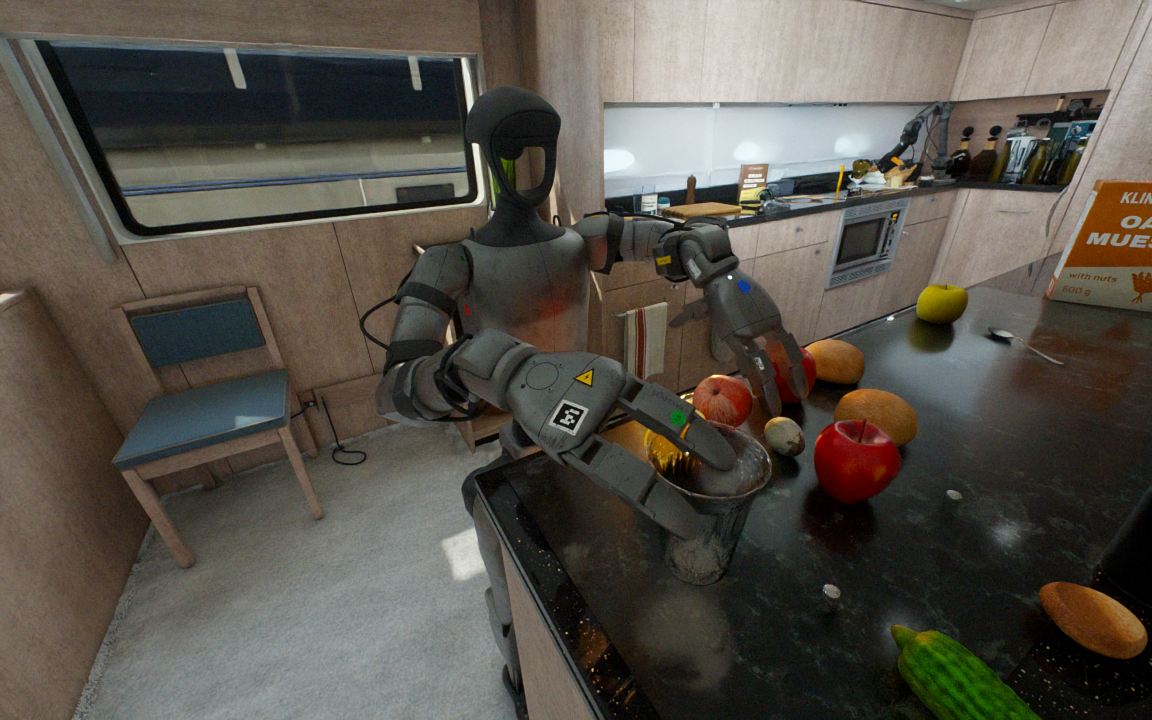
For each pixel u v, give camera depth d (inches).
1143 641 12.00
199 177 122.84
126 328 59.82
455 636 49.02
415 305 21.88
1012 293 39.04
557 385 12.90
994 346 29.99
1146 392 24.29
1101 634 12.04
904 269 118.51
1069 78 104.32
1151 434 21.09
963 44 117.77
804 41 90.38
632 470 11.49
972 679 10.57
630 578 15.32
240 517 66.42
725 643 13.24
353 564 58.08
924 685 11.13
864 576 15.03
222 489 72.16
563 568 15.90
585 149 63.89
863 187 111.25
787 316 99.29
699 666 12.69
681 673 12.55
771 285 92.20
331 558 59.08
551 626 14.45
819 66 94.96
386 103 137.01
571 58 61.24
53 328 56.94
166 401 61.69
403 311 21.78
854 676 12.30
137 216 118.72
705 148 99.66
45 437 50.21
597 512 18.08
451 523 63.71
